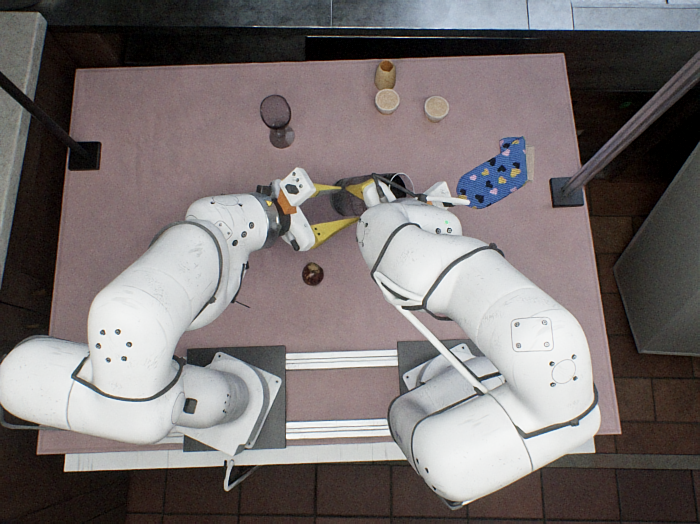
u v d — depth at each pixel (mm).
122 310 434
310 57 1291
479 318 472
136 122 1109
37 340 508
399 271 525
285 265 1034
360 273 1029
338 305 1014
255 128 1105
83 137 1101
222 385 694
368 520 1739
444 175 1078
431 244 521
